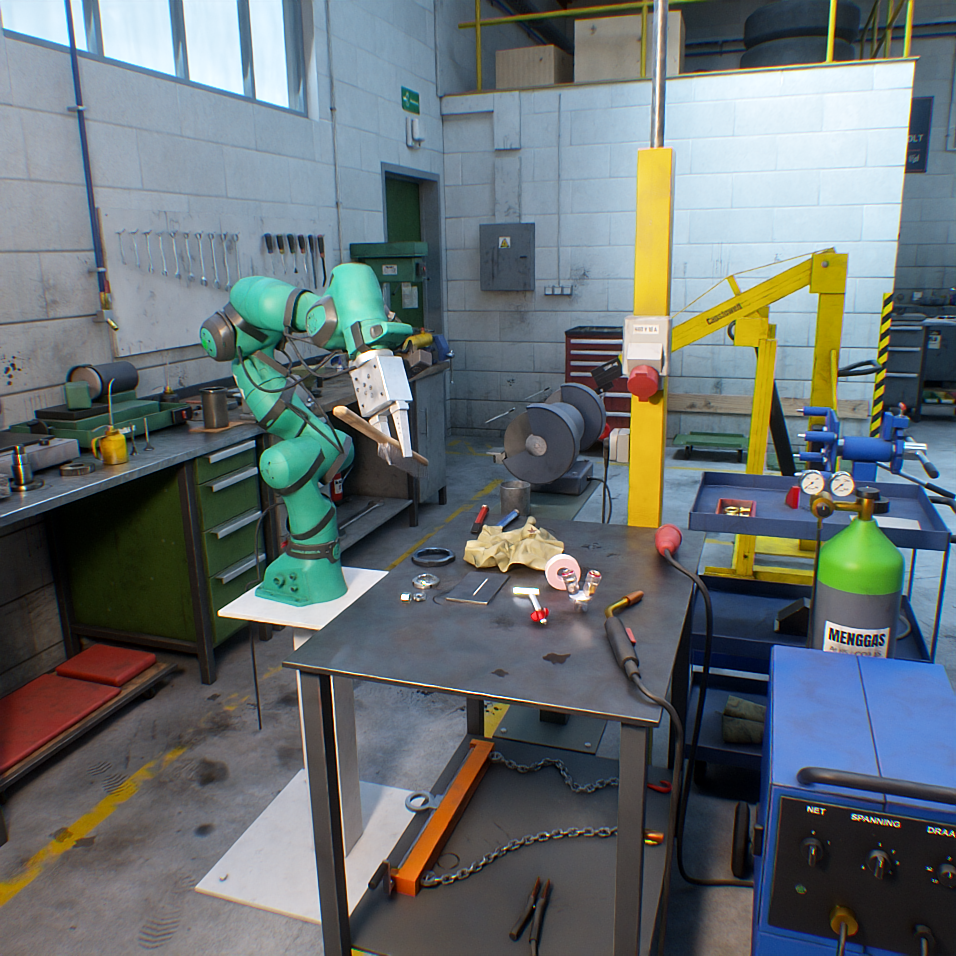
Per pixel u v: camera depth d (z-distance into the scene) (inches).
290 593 77.45
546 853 73.29
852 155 225.09
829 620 70.92
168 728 109.26
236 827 89.82
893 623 69.85
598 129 245.08
